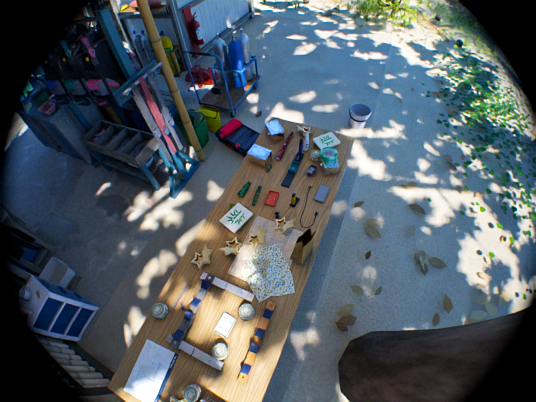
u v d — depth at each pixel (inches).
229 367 46.27
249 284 54.72
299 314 80.02
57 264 89.75
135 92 64.59
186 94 148.61
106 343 75.55
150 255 92.74
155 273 88.87
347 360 66.07
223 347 46.45
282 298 53.26
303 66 161.30
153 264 90.77
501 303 77.05
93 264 91.03
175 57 152.72
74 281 85.72
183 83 155.83
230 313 51.91
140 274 88.74
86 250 94.32
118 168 108.17
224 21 182.63
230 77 135.23
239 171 72.90
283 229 58.98
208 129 129.85
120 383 44.23
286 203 66.32
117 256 92.72
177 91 85.04
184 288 54.88
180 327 48.47
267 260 56.11
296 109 136.27
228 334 49.32
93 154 105.75
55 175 117.75
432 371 30.06
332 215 99.48
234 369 46.06
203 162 117.28
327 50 173.52
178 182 108.34
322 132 78.05
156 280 87.44
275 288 54.04
